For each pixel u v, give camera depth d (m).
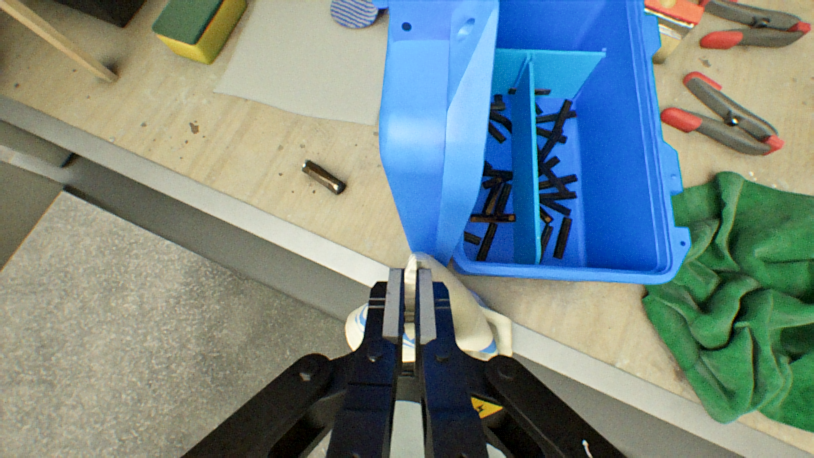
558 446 0.074
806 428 0.355
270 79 0.486
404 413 0.646
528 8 0.421
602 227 0.378
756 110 0.476
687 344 0.383
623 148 0.347
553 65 0.412
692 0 0.526
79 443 0.895
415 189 0.114
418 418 0.644
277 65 0.493
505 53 0.398
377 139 0.463
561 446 0.074
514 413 0.083
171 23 0.457
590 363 0.388
